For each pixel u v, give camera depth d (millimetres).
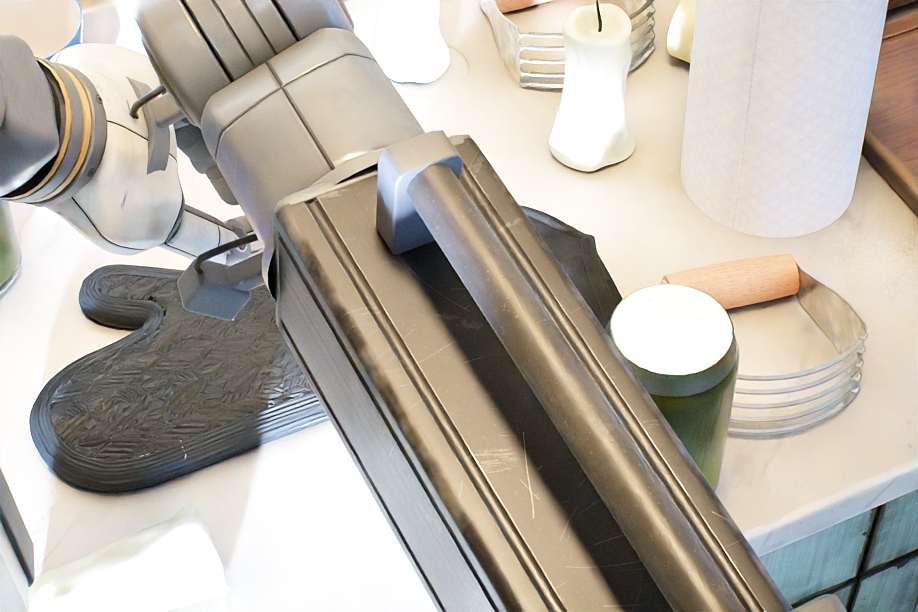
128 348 1088
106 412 1047
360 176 539
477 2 1359
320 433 1054
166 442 1032
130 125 718
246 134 569
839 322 1065
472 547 463
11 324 1133
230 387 1057
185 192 1217
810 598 1175
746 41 1055
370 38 1332
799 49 1042
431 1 1249
